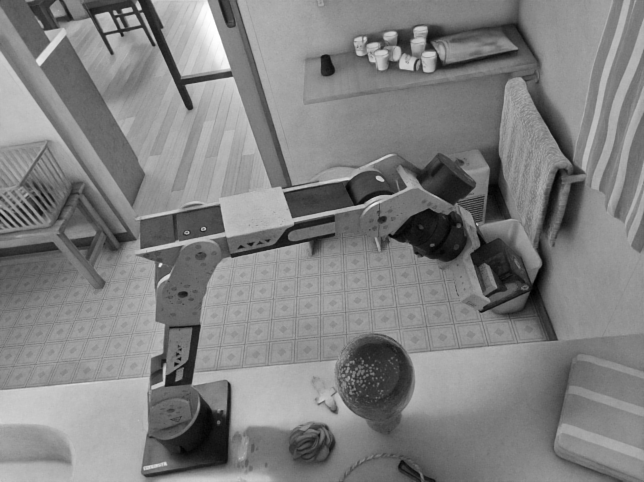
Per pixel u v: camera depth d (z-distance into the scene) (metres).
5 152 1.982
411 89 1.776
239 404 0.844
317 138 1.936
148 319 2.019
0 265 2.259
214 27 4.046
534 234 1.358
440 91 1.782
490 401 0.771
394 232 0.600
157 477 0.782
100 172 2.132
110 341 1.976
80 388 0.925
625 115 0.836
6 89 1.771
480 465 0.710
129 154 2.600
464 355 0.831
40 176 1.856
